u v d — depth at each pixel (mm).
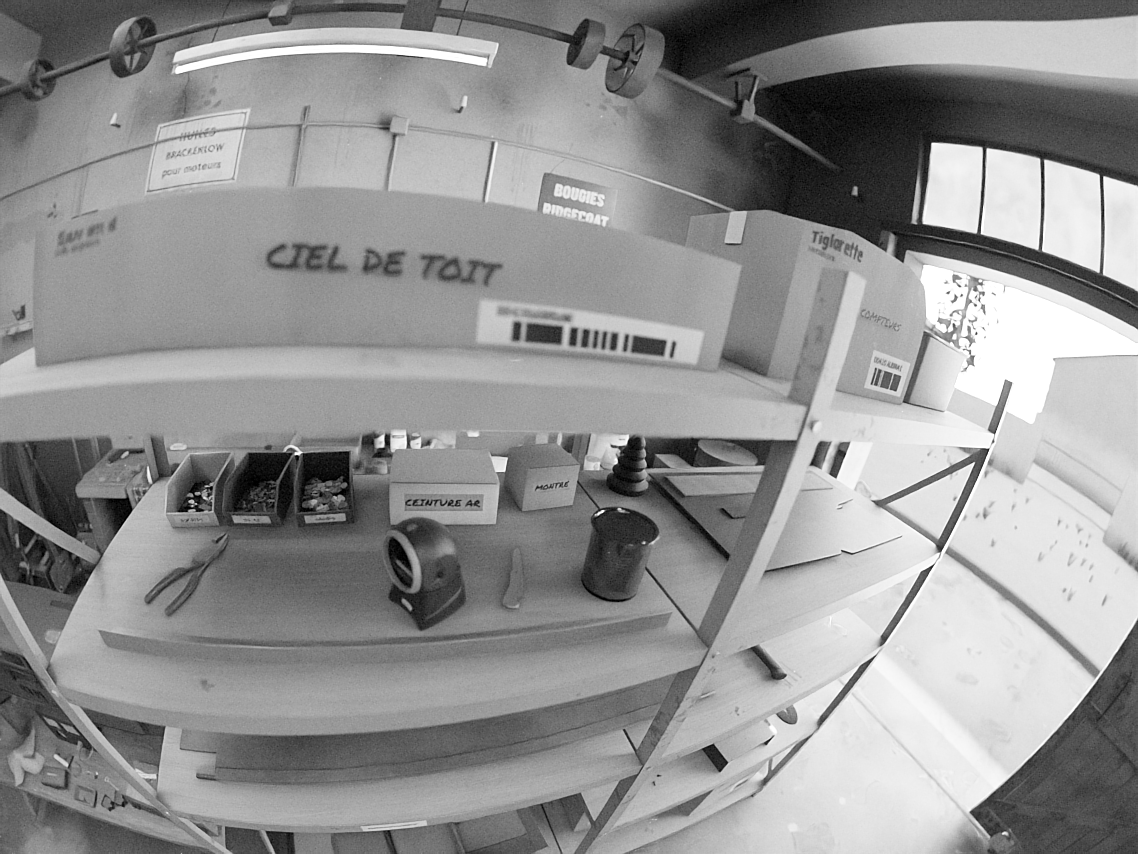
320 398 259
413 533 509
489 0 1464
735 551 557
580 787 695
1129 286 683
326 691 414
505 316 398
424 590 515
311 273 306
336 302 328
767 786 1614
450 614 574
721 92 1983
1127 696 535
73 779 387
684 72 1961
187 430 226
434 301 365
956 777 1462
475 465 823
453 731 746
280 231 279
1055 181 934
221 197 239
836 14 957
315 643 468
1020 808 868
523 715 812
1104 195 647
